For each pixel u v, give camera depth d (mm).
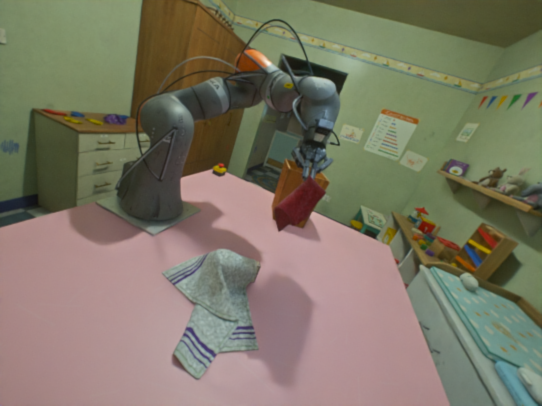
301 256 1003
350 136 3369
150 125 755
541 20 2027
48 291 527
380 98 3128
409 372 646
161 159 797
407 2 2429
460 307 1029
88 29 1848
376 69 3058
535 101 1822
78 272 594
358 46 3057
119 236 756
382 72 3045
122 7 2009
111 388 412
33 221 697
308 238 1175
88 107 2094
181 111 776
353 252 1197
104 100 2200
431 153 3101
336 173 3570
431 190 2828
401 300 948
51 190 1916
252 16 3382
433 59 2842
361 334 714
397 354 690
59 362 421
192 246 829
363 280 991
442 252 1774
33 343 434
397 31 2885
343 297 846
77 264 614
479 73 2738
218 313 598
